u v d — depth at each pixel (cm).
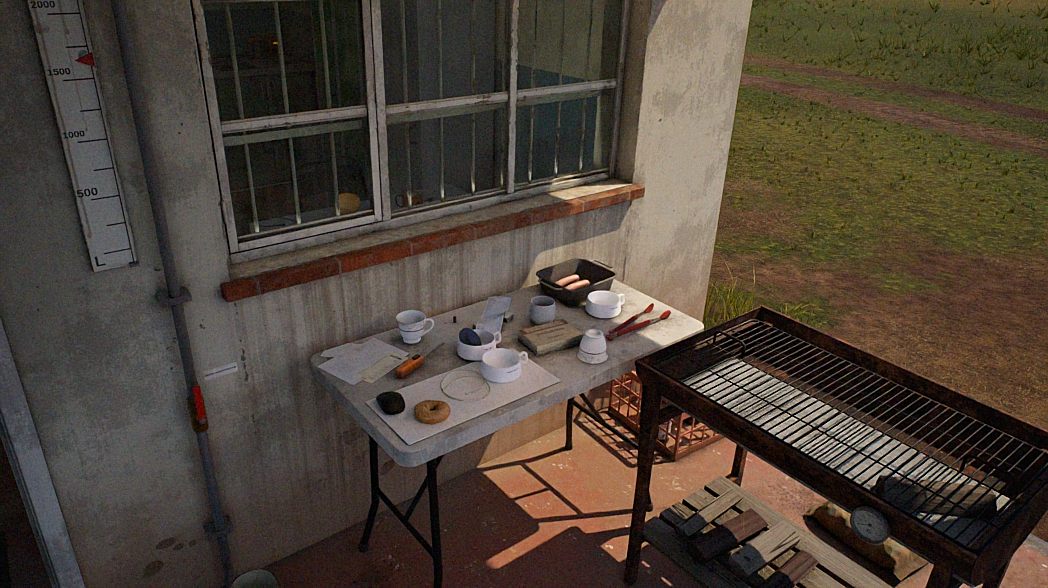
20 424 172.2
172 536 209.8
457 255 237.7
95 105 158.1
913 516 152.3
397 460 174.1
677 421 311.0
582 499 267.0
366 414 184.6
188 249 183.2
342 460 238.7
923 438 176.6
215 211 184.0
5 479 267.0
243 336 201.1
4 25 145.0
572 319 233.7
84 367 177.9
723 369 202.6
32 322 167.2
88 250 167.7
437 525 199.9
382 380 198.7
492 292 253.4
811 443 191.9
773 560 215.2
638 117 267.7
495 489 270.4
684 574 237.0
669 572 237.5
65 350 173.8
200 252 185.4
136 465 195.3
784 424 199.1
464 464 276.4
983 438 177.3
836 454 188.1
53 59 150.5
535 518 257.6
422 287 233.5
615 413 313.3
